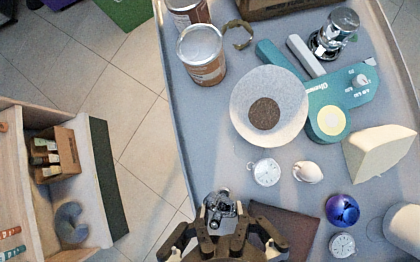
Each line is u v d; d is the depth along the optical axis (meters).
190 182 0.326
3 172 0.653
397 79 0.314
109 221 1.052
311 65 0.302
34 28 1.423
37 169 0.893
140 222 1.213
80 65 1.338
